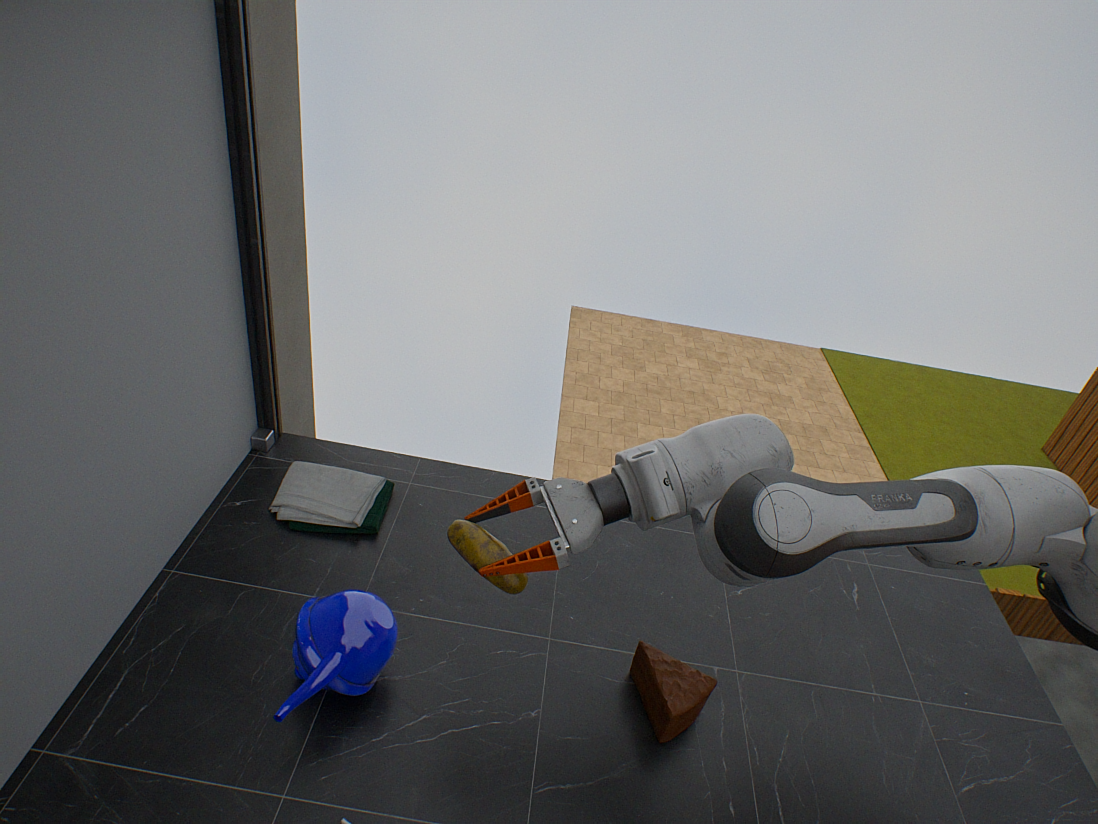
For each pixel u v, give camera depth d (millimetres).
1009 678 1006
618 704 877
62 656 752
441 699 846
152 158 757
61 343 668
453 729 817
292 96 1381
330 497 1066
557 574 1041
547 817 751
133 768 724
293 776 744
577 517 714
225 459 1072
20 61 558
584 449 7462
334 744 780
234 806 710
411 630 920
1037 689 997
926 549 671
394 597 960
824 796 817
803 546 611
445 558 1033
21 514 654
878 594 1109
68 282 662
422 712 828
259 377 1117
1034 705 973
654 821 764
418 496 1132
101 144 672
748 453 722
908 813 814
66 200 640
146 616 874
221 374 1010
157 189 776
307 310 1680
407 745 792
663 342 9792
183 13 762
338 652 768
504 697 861
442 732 811
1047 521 696
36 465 663
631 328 9996
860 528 631
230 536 1003
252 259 999
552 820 749
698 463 719
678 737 852
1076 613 714
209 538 993
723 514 639
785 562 612
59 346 666
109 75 665
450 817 735
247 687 819
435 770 774
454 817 736
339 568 986
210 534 1000
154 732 758
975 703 961
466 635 927
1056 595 739
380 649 790
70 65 613
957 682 986
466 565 1028
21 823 665
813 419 8705
